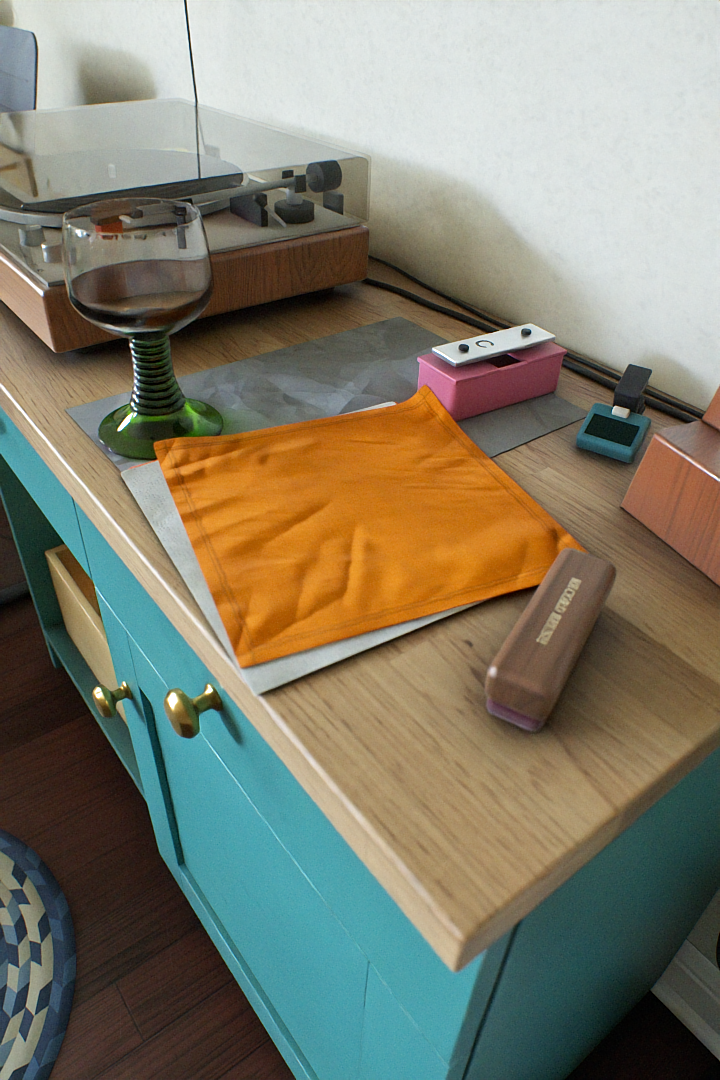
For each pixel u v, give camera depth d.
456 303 0.781
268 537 0.463
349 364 0.662
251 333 0.711
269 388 0.623
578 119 0.628
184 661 0.534
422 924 0.306
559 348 0.612
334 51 0.832
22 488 1.113
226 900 0.770
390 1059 0.481
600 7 0.579
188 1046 0.874
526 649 0.354
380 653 0.396
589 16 0.588
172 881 1.031
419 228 0.825
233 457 0.533
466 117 0.720
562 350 0.609
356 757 0.345
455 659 0.394
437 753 0.347
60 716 1.244
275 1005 0.765
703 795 0.435
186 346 0.685
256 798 0.511
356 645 0.396
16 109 1.213
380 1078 0.517
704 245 0.582
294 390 0.621
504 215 0.727
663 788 0.356
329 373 0.647
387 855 0.310
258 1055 0.869
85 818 1.101
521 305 0.750
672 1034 0.896
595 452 0.560
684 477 0.447
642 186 0.605
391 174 0.830
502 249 0.744
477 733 0.357
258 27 0.923
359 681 0.380
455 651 0.398
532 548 0.462
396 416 0.585
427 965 0.371
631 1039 0.891
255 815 0.529
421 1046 0.423
